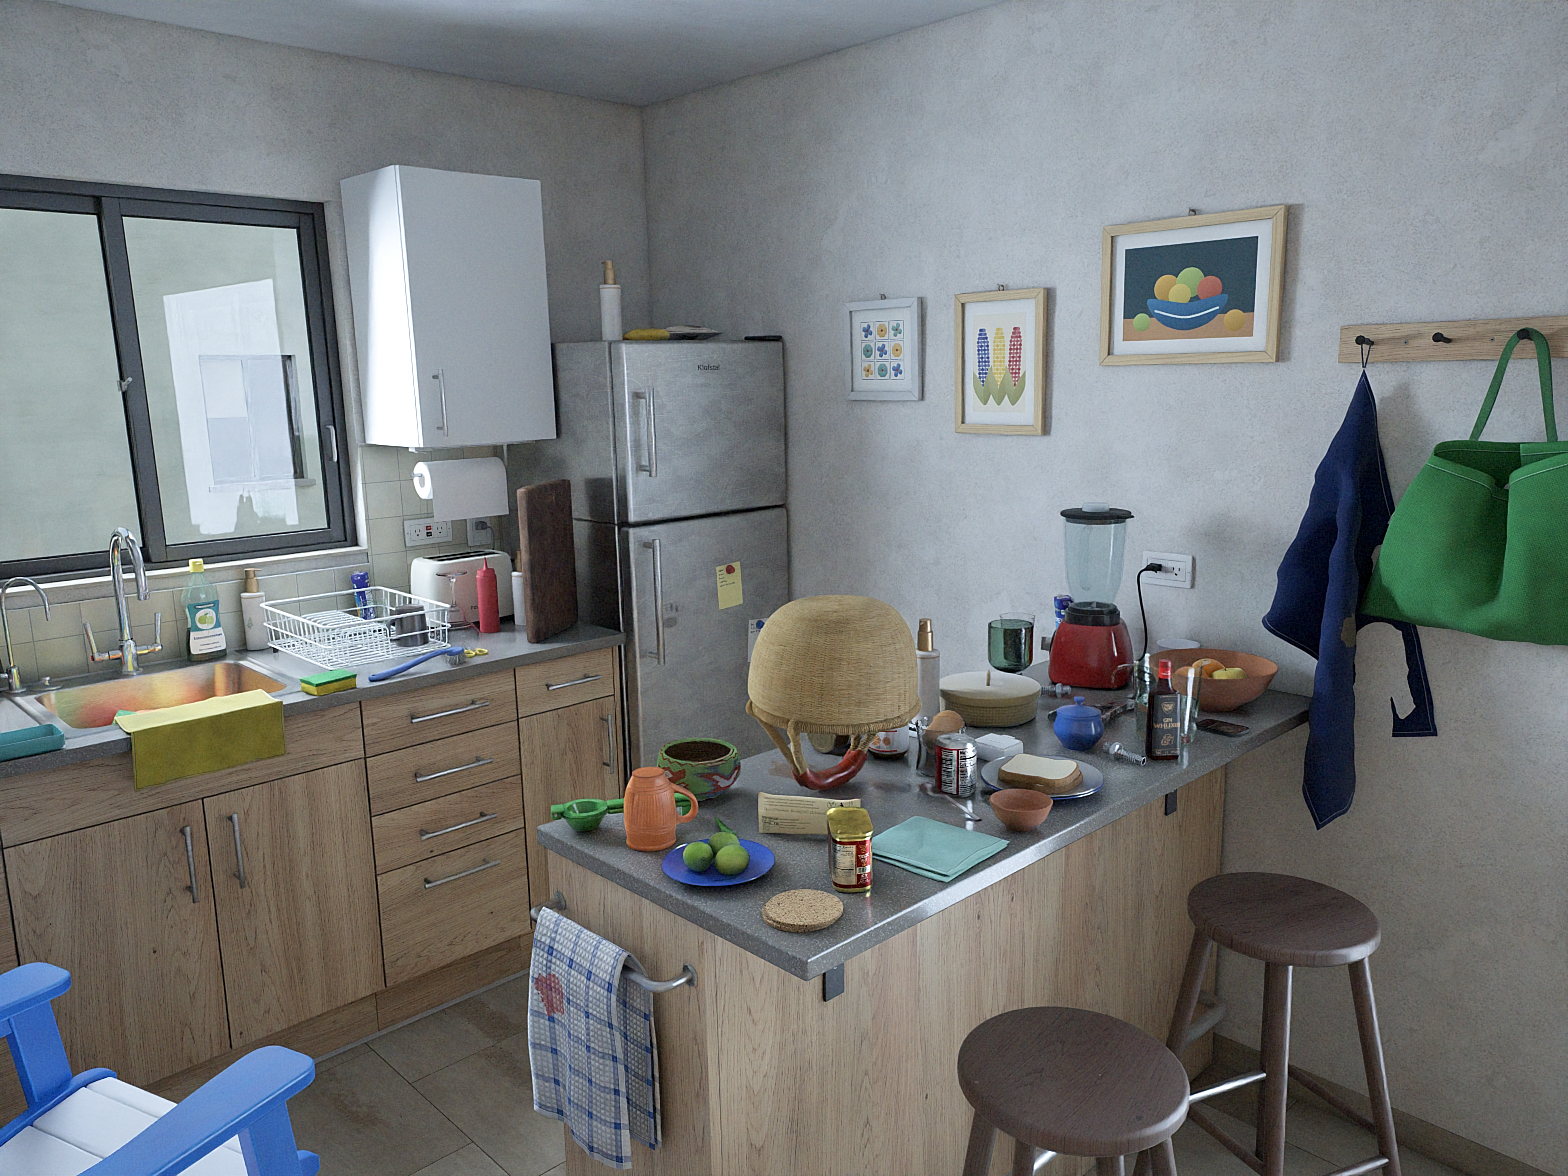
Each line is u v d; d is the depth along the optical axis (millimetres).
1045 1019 1734
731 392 3249
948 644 3110
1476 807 2235
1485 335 2092
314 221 3109
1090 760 2065
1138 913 2385
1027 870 2076
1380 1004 2424
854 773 1970
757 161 3359
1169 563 2605
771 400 3357
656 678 3192
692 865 1618
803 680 1796
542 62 3144
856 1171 1842
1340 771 2229
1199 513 2544
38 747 2231
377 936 2795
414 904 2851
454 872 2916
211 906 2521
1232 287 2409
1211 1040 2701
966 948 1977
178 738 2387
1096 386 2678
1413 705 2287
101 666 2834
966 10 2761
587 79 3334
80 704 2711
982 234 2842
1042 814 1738
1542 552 1981
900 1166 1922
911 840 1716
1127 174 2550
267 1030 2641
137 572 2624
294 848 2628
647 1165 1735
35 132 2624
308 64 2997
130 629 2866
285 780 2594
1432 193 2136
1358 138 2210
